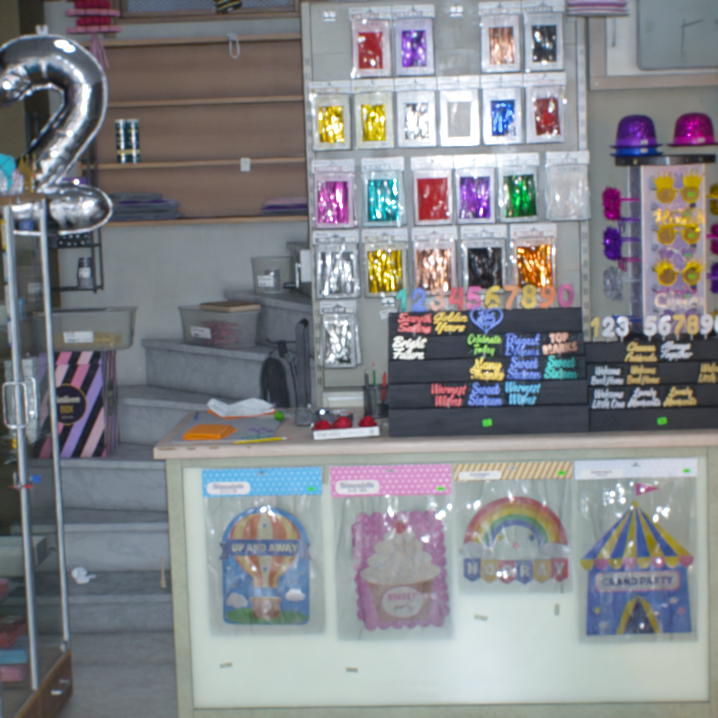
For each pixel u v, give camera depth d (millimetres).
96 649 6198
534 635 5078
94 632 6413
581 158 6125
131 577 6619
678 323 5149
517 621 5076
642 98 6282
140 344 7586
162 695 5655
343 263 6219
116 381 7237
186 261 7528
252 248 7503
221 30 7392
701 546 5015
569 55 6200
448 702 5119
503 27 6079
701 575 5025
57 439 5548
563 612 5064
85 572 6567
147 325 7574
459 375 5136
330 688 5135
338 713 5124
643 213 5871
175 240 7519
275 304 7022
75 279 7567
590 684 5086
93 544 6722
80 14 6352
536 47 6078
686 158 5796
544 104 6102
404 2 6211
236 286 7528
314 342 6383
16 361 5089
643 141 5897
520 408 5035
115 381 7217
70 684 5637
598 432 5025
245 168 7203
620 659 5071
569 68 6206
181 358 7379
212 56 7403
